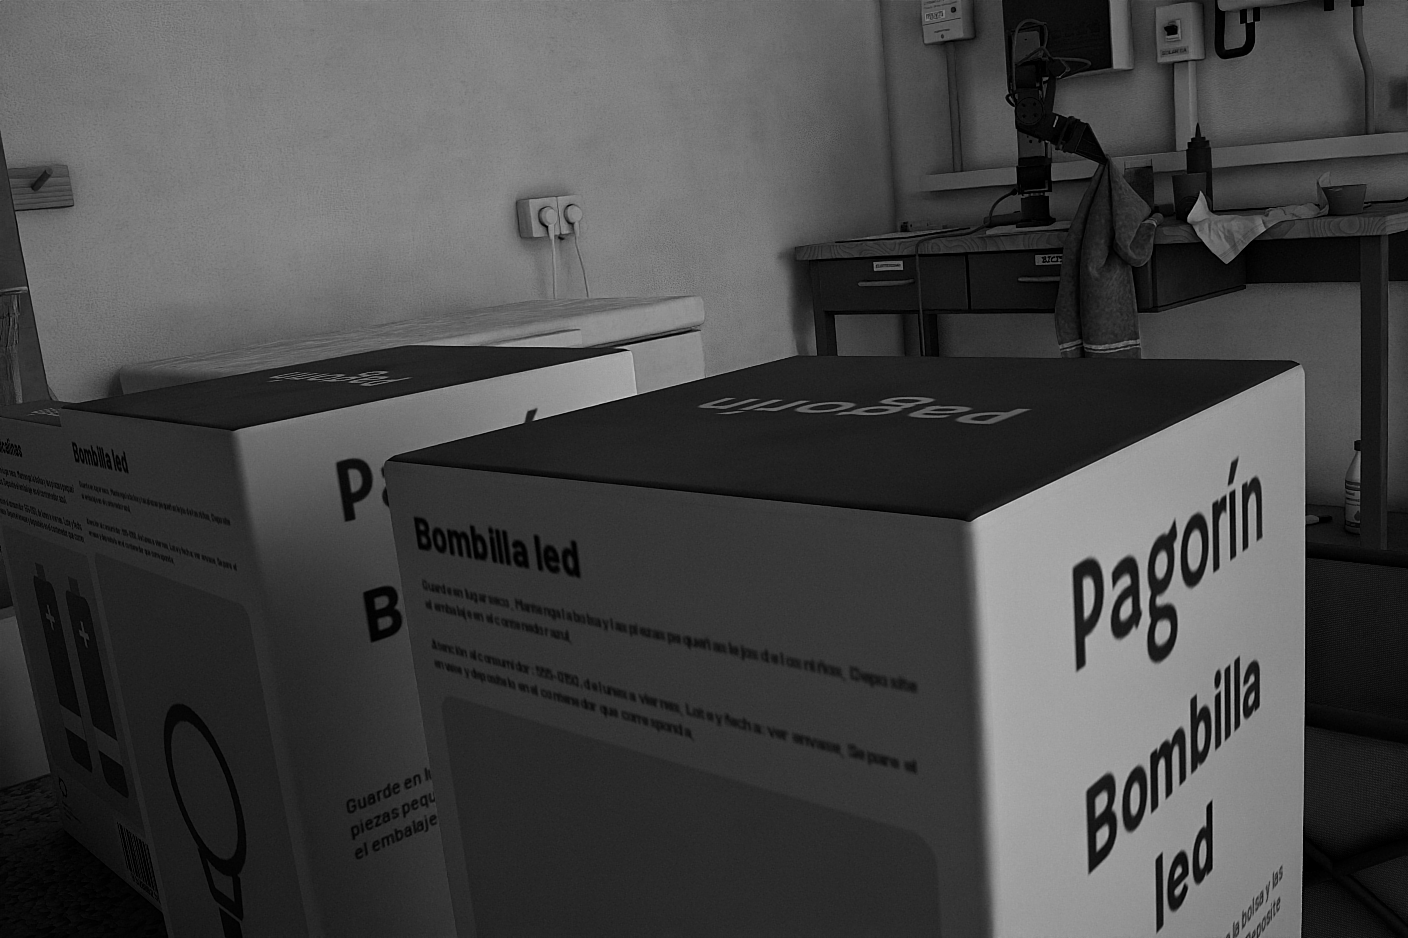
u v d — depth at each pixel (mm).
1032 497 87
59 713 306
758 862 101
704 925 107
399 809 176
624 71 3037
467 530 117
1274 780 129
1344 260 2872
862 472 97
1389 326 2879
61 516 271
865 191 3685
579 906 118
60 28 2165
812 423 119
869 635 89
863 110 3652
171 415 174
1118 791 100
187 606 178
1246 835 123
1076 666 93
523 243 2876
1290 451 125
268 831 174
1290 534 127
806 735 95
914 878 91
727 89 3275
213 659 175
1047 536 89
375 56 2585
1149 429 102
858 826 93
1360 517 2519
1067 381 128
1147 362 135
